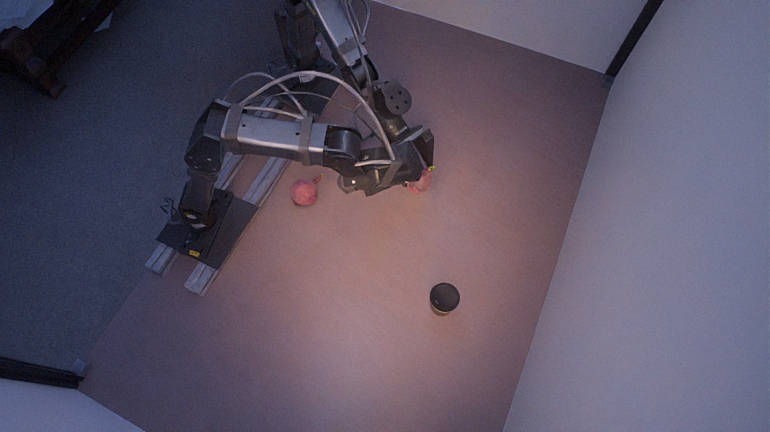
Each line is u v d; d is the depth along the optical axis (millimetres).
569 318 817
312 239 1157
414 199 1204
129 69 2629
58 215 2209
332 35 938
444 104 1344
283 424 967
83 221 2192
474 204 1195
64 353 1913
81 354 1911
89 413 877
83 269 2082
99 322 1972
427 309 1073
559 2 1262
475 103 1344
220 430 962
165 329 1059
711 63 629
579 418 585
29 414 701
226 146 747
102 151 2374
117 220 2192
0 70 2491
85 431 764
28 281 2059
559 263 1084
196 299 1091
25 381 853
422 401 984
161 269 1093
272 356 1030
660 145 708
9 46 2159
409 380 1003
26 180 2301
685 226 512
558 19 1307
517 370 1010
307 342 1043
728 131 499
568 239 1094
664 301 489
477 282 1101
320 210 1193
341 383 1002
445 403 981
